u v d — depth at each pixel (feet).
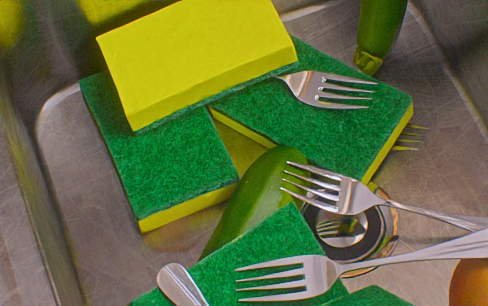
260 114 3.284
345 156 3.193
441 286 3.089
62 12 3.279
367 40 3.368
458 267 2.903
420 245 3.155
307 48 3.342
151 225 3.208
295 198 3.111
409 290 3.089
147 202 3.168
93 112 3.331
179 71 3.234
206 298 2.873
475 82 3.322
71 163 3.356
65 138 3.402
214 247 3.036
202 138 3.262
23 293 2.510
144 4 3.363
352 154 3.194
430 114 3.370
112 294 3.135
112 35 3.338
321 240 3.175
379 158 3.238
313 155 3.209
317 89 3.276
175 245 3.196
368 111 3.236
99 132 3.394
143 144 3.262
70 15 3.297
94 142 3.389
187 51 3.263
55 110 3.455
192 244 3.195
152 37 3.308
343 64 3.303
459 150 3.302
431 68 3.453
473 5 3.190
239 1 3.315
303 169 3.146
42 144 3.396
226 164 3.214
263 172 3.108
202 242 3.200
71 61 3.425
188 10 3.333
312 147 3.222
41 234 2.657
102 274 3.167
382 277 3.114
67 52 3.394
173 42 3.287
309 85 3.286
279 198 3.080
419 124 3.355
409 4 3.574
